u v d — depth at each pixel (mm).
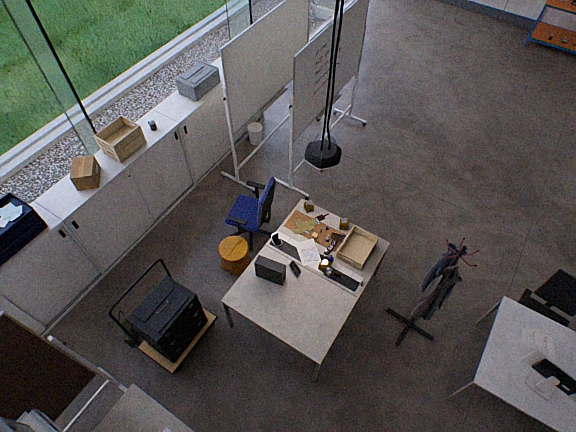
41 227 3881
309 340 3729
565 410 3400
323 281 4087
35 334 2741
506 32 8360
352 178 5902
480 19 8654
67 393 3385
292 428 3961
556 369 3254
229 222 4833
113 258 4907
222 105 5430
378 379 4247
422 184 5855
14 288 3849
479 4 8678
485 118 6737
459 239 5302
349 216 5496
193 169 5513
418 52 7861
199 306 4010
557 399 3451
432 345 4468
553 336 3780
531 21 8360
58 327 4522
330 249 4274
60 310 4545
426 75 7420
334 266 4189
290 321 3834
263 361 4340
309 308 3914
